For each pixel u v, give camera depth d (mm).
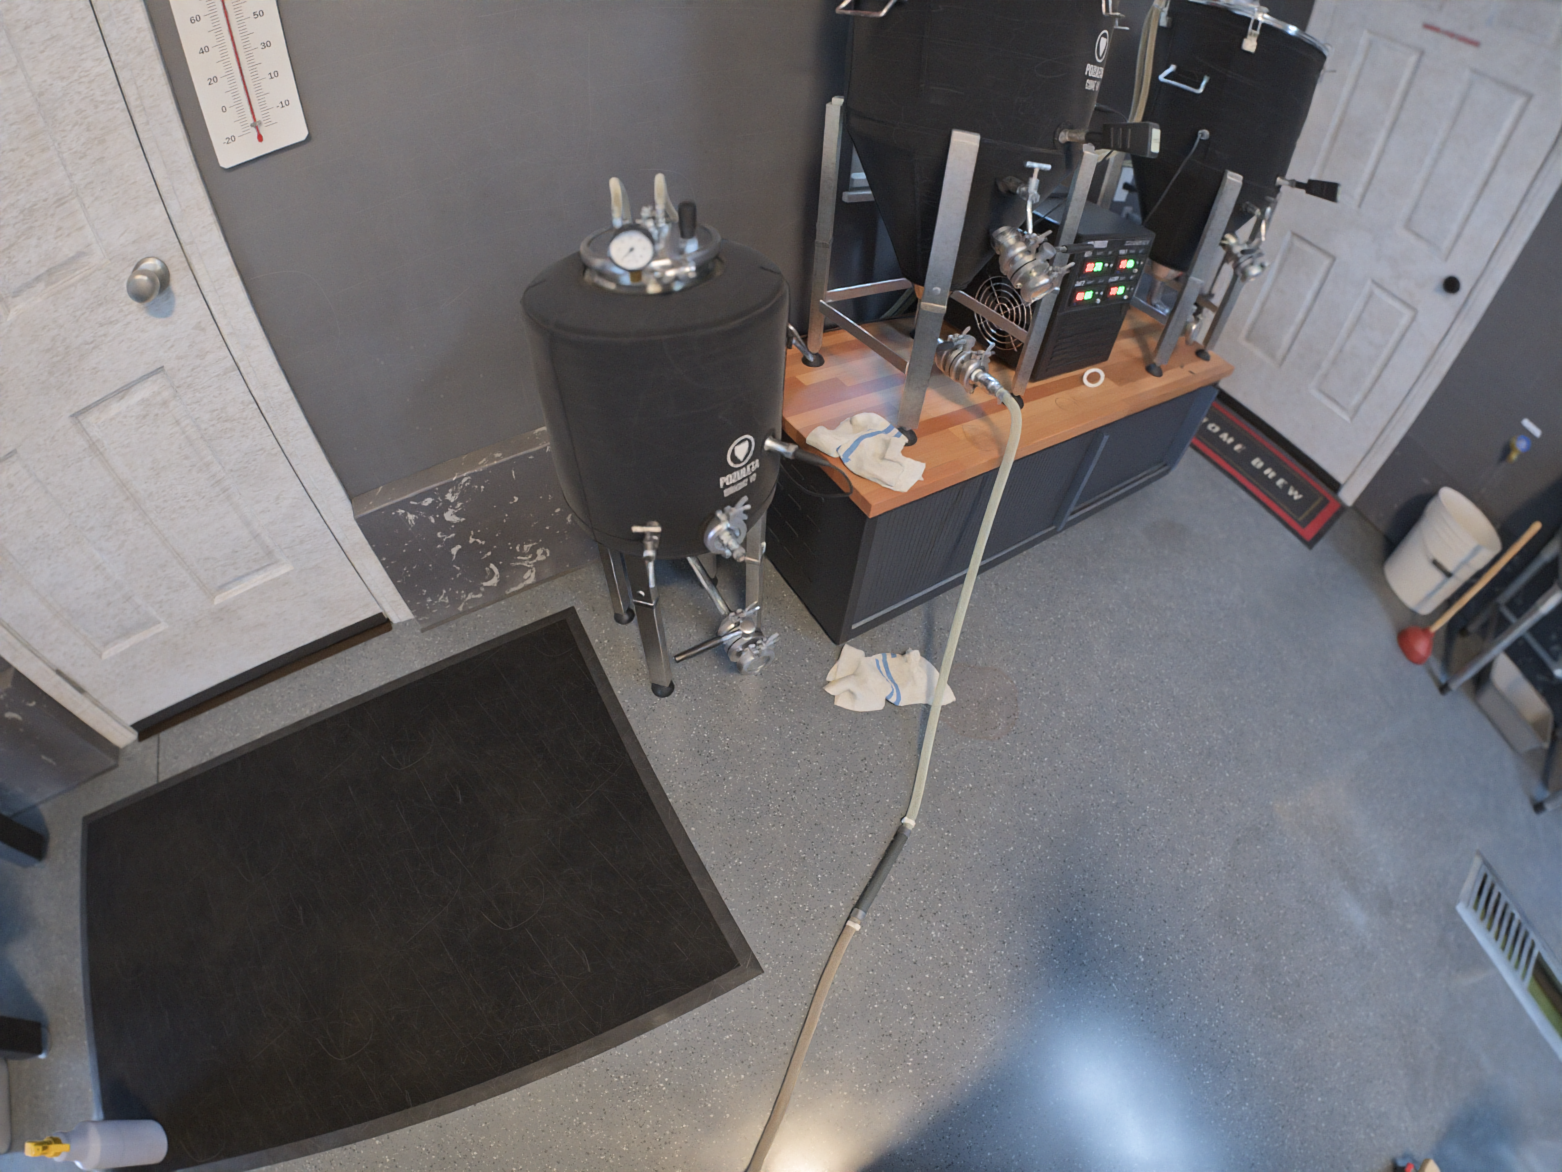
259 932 890
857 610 1273
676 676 1318
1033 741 1226
